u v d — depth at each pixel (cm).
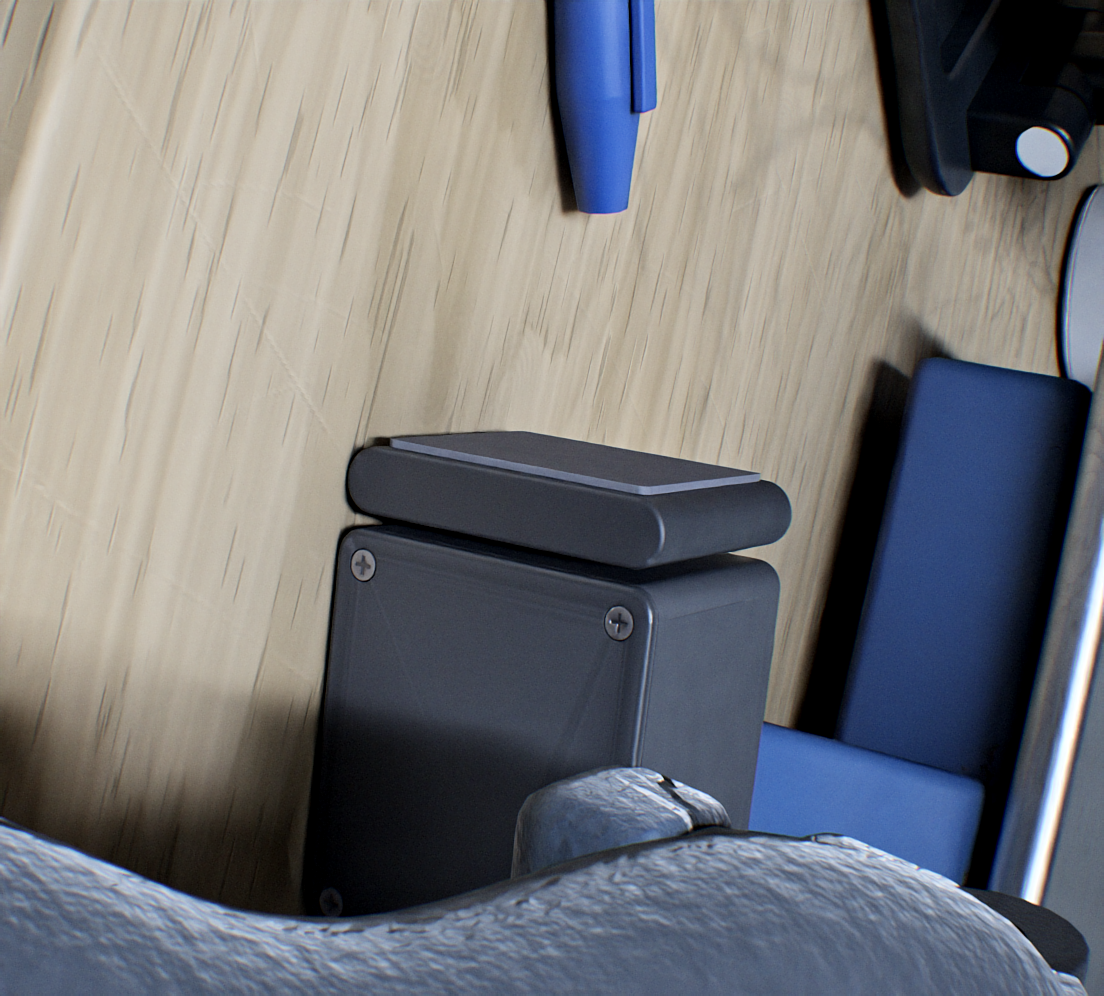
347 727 22.3
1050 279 44.7
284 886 22.5
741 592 22.2
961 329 39.7
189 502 20.1
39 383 18.0
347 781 22.4
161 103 18.8
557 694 20.9
